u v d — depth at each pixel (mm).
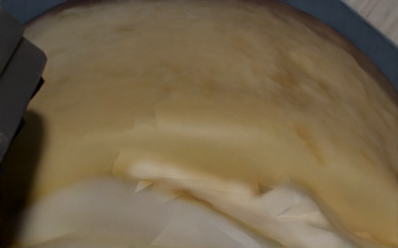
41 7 1346
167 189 107
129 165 109
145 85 114
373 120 127
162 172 110
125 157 110
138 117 110
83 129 111
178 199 106
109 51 120
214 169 110
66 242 106
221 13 128
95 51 120
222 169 111
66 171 110
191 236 105
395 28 339
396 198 116
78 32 127
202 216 105
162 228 105
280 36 129
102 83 115
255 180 111
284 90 119
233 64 118
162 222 105
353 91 127
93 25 127
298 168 112
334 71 128
